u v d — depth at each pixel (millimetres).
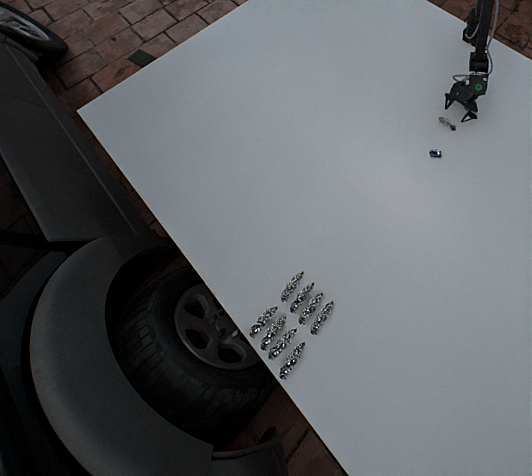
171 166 910
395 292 754
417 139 966
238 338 1039
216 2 2286
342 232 823
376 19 1235
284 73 1090
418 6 1277
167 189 875
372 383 666
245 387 867
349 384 665
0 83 1214
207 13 2226
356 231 824
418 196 875
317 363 682
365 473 598
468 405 650
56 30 2121
